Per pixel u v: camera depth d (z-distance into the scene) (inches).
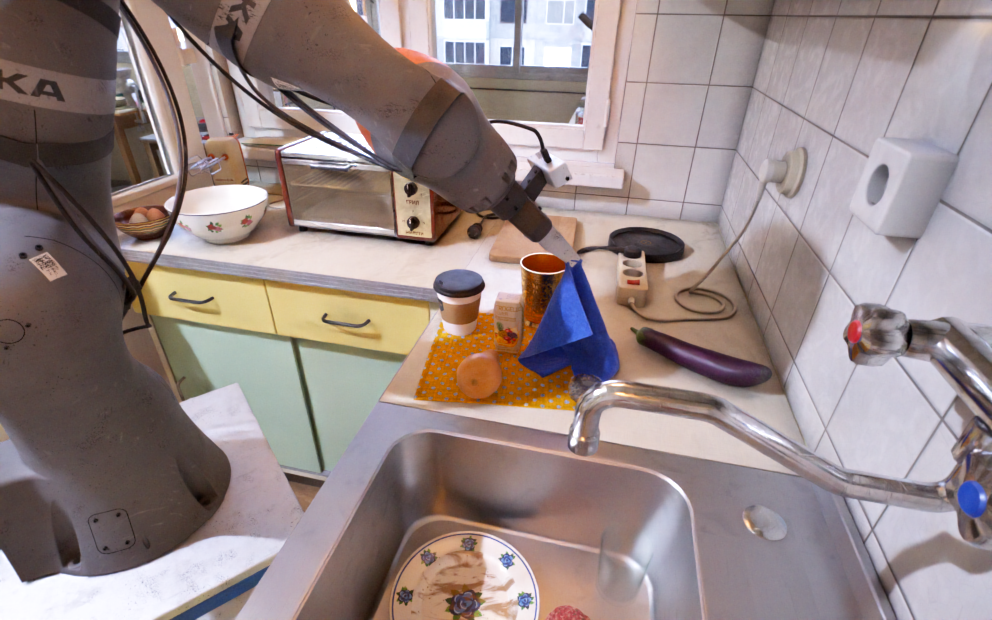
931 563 16.85
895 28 23.78
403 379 31.35
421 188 45.70
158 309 52.03
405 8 54.20
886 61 24.19
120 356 22.67
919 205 19.18
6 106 17.34
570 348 32.62
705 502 23.72
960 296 17.19
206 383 57.84
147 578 25.38
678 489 24.48
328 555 21.22
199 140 62.75
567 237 49.71
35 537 24.69
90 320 20.80
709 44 47.78
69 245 20.59
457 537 28.11
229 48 18.84
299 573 20.48
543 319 30.45
